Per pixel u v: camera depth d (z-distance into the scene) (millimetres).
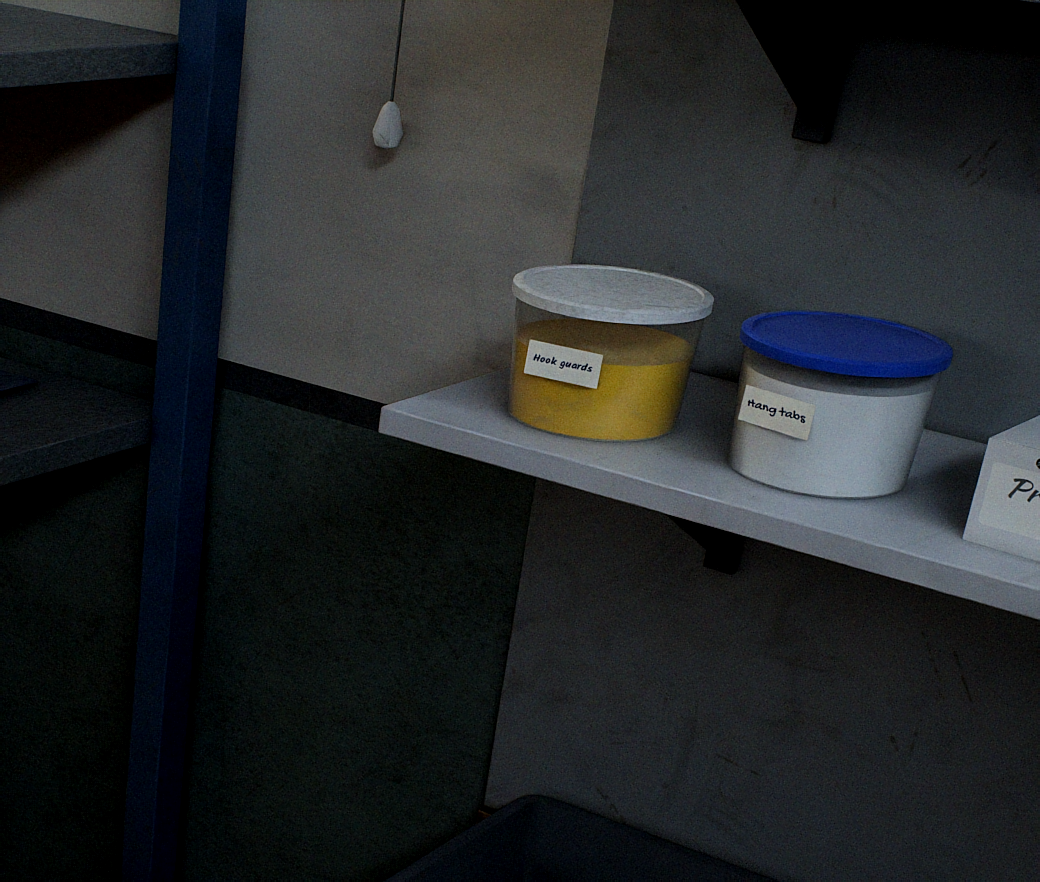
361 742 1717
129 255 1682
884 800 1449
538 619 1561
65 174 1691
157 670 1754
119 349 1721
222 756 1811
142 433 1663
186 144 1554
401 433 1268
